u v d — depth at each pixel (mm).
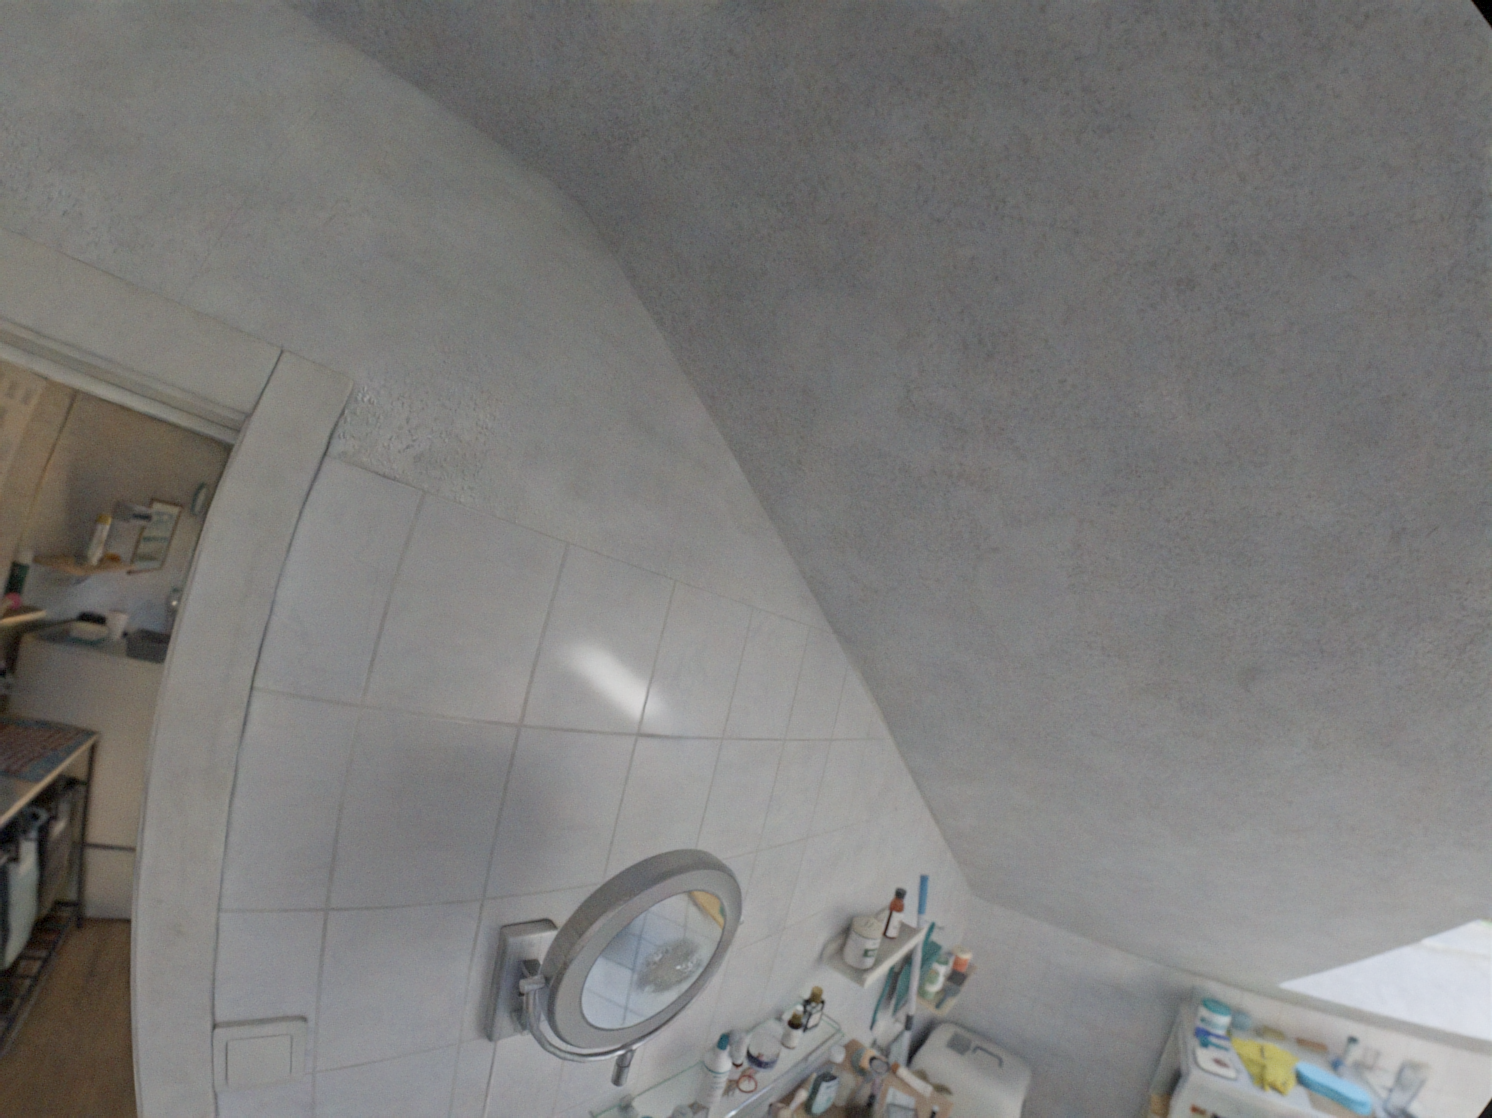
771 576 716
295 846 293
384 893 340
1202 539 342
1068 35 176
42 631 1040
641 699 547
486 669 418
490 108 346
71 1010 669
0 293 137
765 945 745
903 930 1051
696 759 612
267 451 276
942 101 242
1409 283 143
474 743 409
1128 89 180
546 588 461
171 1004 197
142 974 188
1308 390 220
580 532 492
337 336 316
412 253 349
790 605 752
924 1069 1382
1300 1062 738
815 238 368
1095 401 330
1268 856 545
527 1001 258
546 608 461
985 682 691
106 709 1146
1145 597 420
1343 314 179
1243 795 501
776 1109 754
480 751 413
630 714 536
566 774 478
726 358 527
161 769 222
